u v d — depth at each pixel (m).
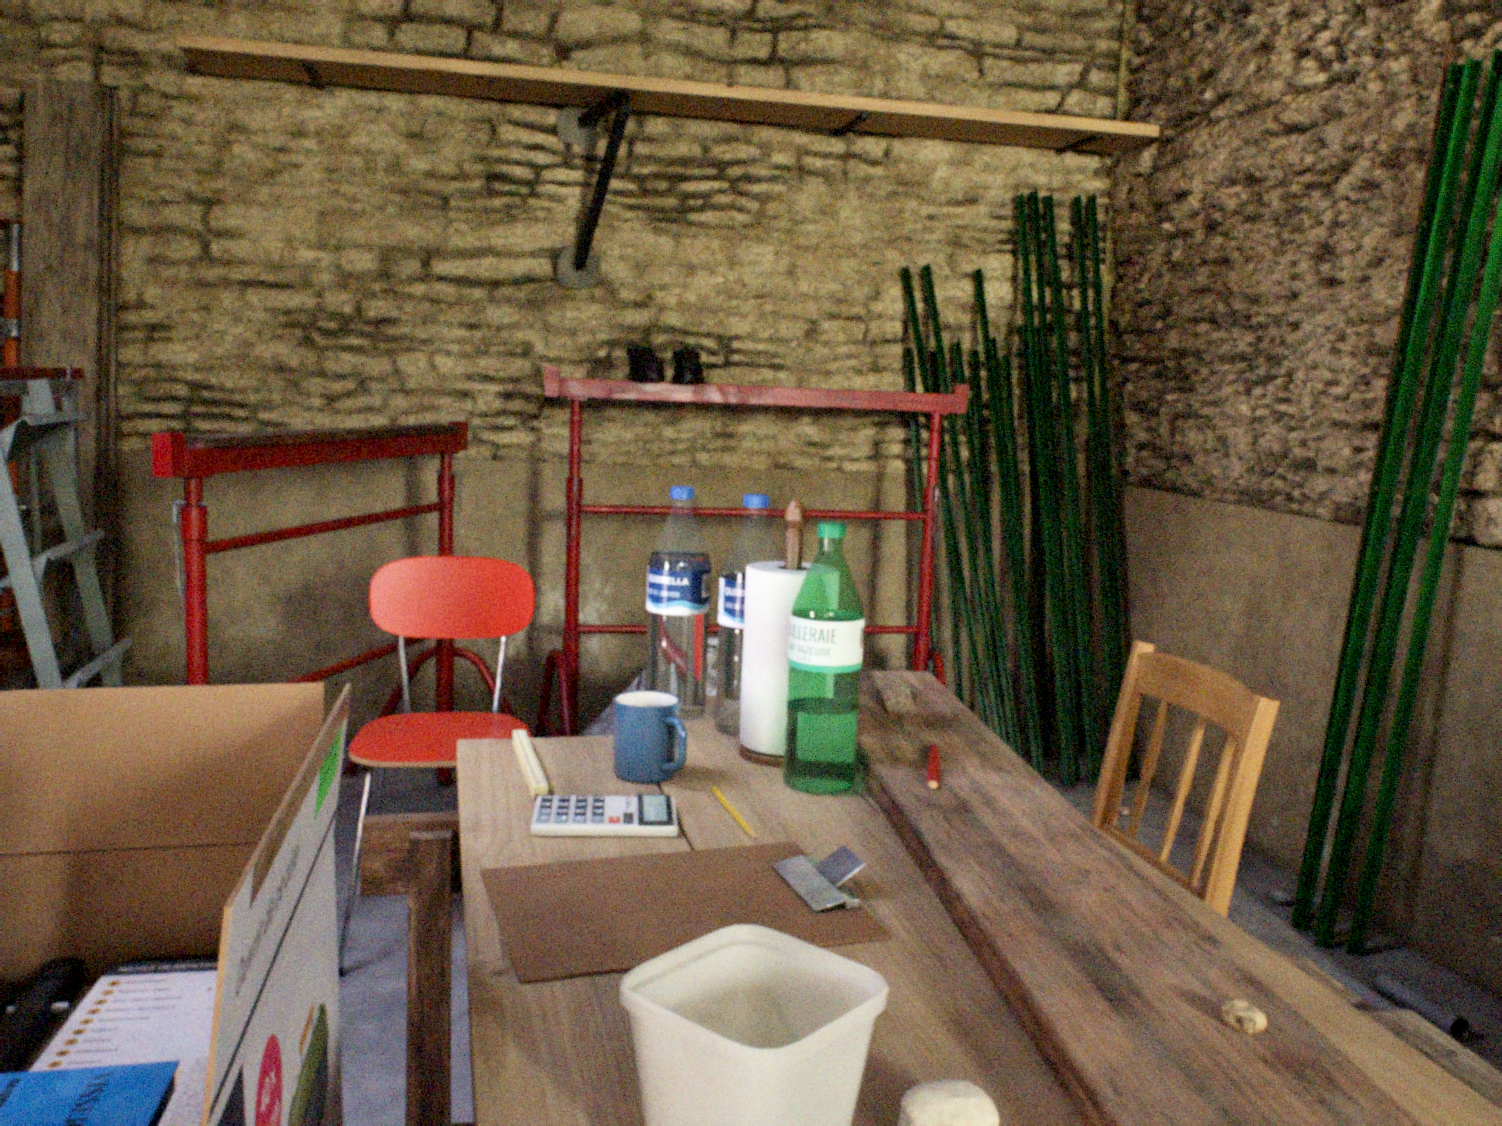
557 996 0.955
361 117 3.872
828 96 3.797
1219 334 3.782
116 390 3.695
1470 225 2.673
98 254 3.534
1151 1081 0.802
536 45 3.930
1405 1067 0.905
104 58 3.719
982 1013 0.957
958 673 4.261
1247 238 3.640
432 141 3.933
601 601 4.236
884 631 3.930
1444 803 2.820
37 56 3.668
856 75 4.146
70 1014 0.957
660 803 1.353
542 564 4.175
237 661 4.027
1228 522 3.655
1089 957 0.977
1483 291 2.660
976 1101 0.780
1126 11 4.289
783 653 1.527
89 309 3.525
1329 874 2.918
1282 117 3.450
